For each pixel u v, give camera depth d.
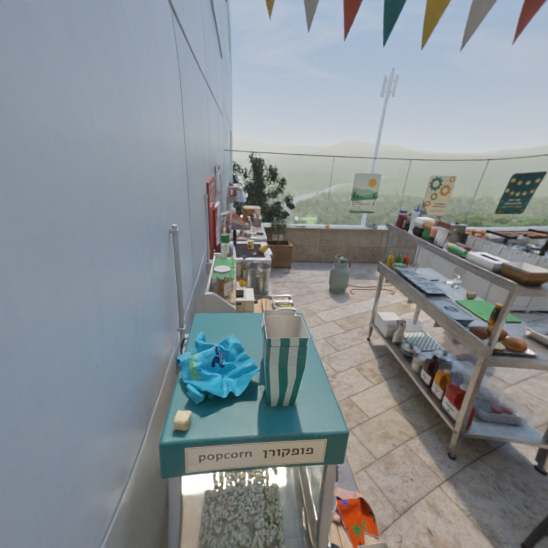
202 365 0.766
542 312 4.536
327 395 0.763
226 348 0.850
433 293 2.519
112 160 0.585
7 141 0.349
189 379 0.756
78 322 0.463
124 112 0.655
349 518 1.130
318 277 5.277
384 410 2.624
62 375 0.430
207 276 2.421
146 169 0.796
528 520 2.094
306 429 0.669
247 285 3.144
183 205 1.333
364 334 3.687
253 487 1.053
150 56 0.876
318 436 0.663
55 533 0.484
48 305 0.395
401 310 4.316
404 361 2.869
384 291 4.883
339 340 3.537
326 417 0.702
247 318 1.080
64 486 0.475
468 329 2.186
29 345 0.368
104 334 0.551
